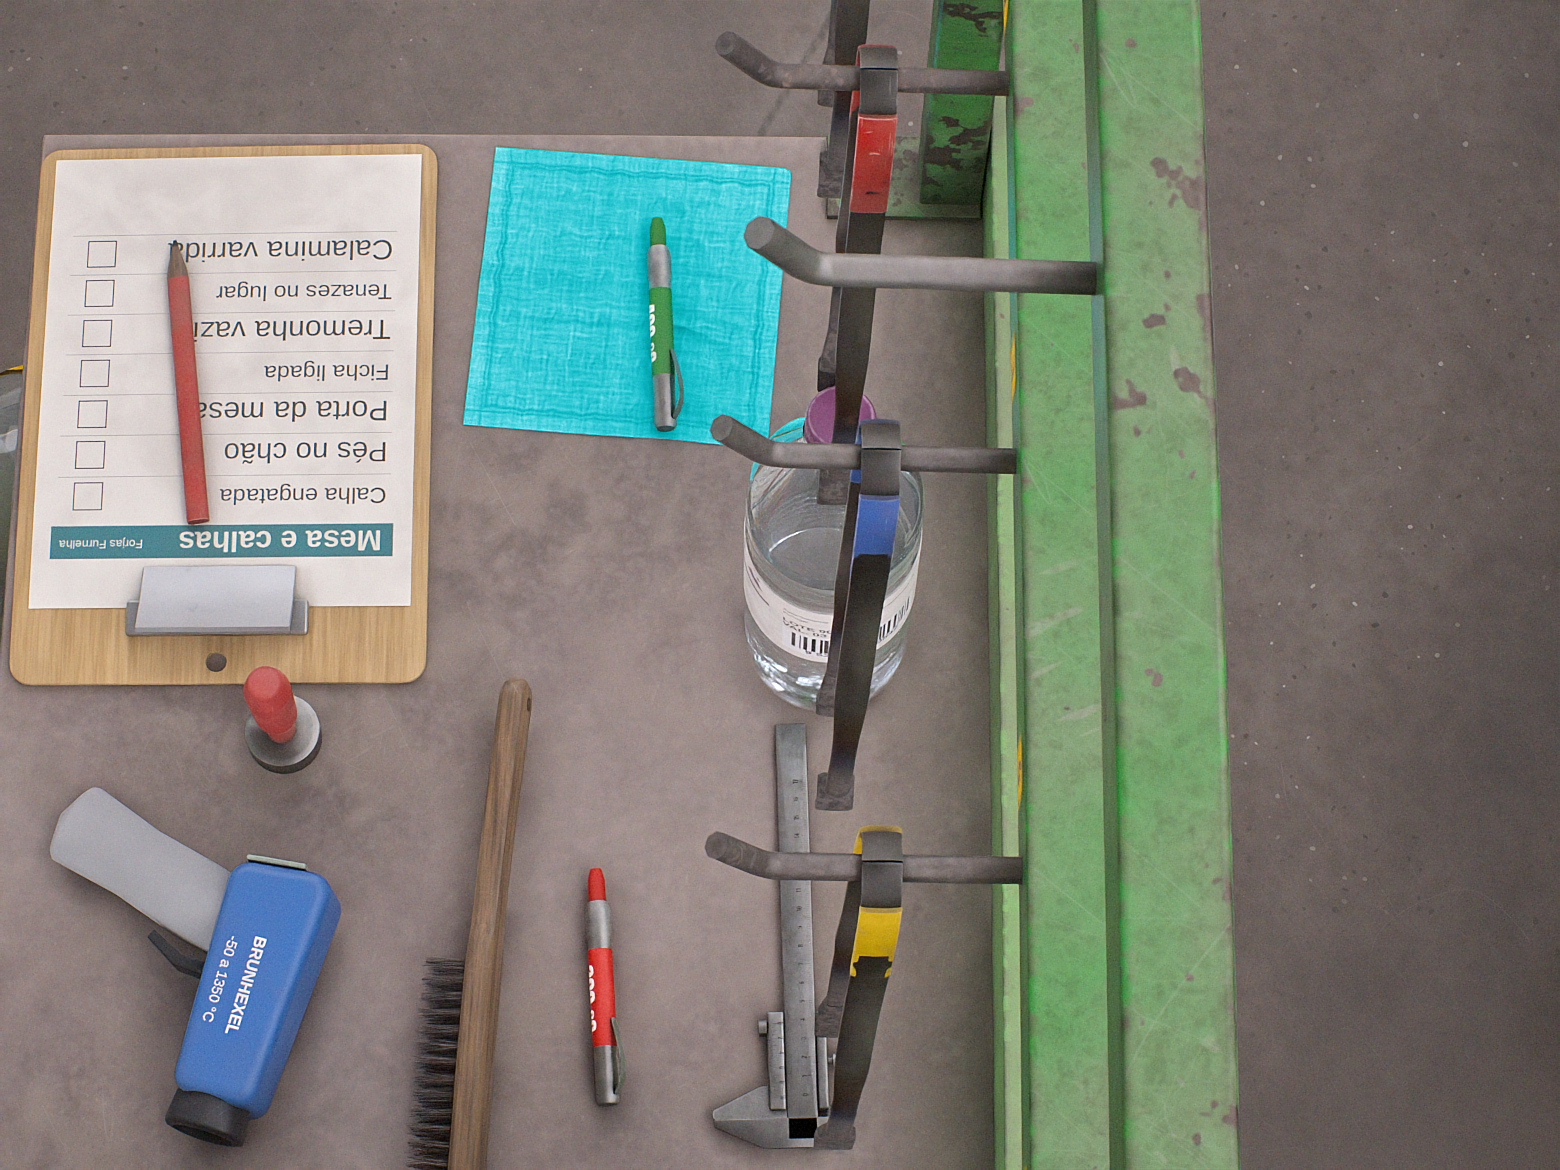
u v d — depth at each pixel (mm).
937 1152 1955
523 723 2003
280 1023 1927
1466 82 3143
